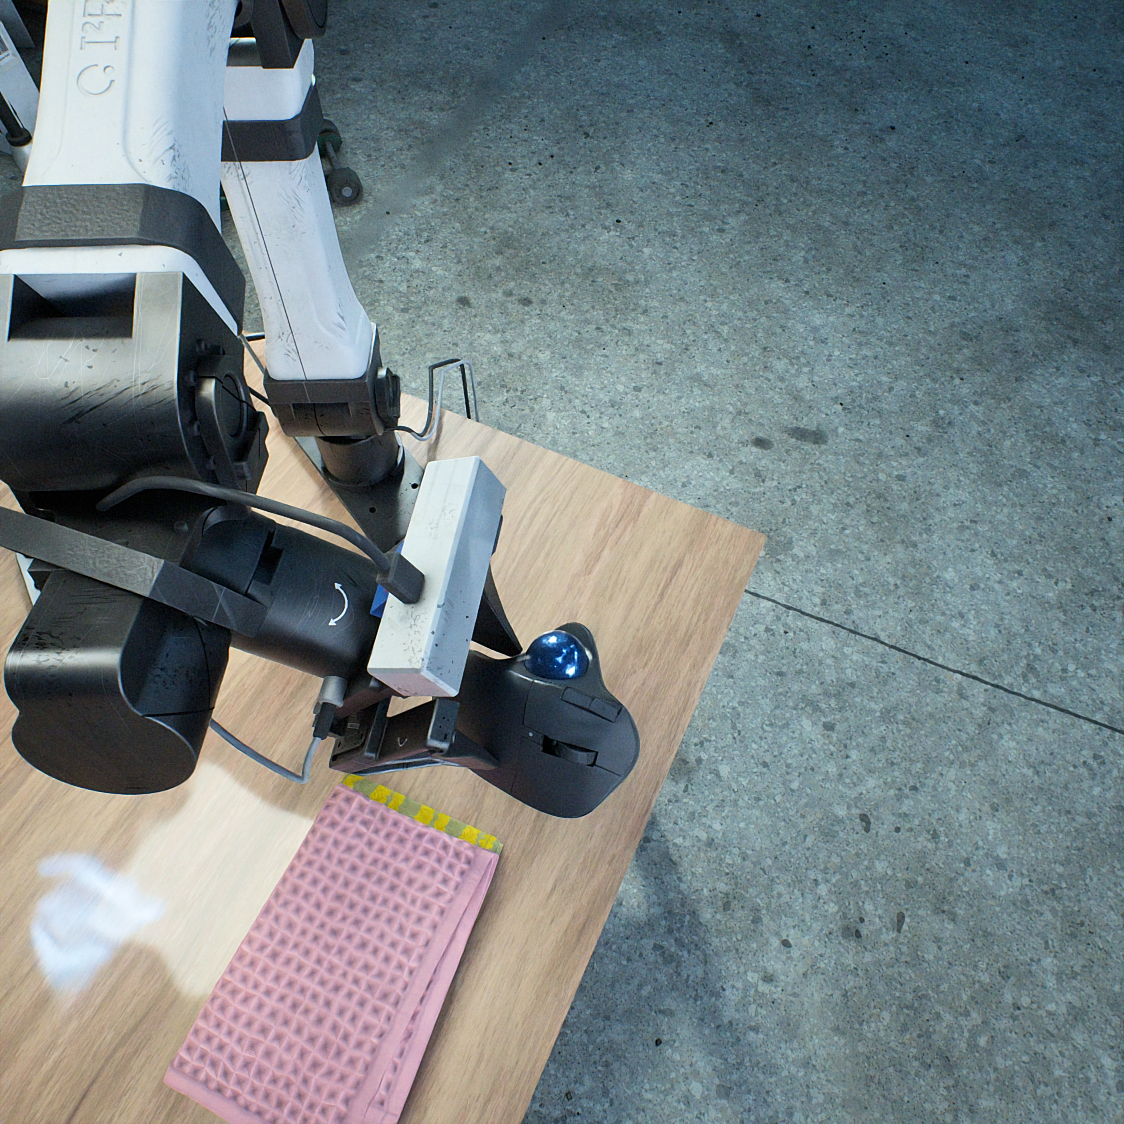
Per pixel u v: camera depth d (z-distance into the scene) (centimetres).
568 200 213.8
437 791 56.8
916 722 143.3
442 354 185.7
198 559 31.9
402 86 238.9
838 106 236.8
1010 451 173.9
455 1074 48.5
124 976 50.8
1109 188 219.4
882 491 168.2
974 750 140.9
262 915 51.1
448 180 217.3
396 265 200.4
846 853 132.0
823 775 138.3
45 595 27.0
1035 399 181.3
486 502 32.1
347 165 219.9
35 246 26.9
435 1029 49.6
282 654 34.5
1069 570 159.3
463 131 228.3
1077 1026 120.1
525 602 64.4
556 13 260.5
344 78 240.6
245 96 41.4
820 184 218.6
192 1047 47.8
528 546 67.0
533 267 200.7
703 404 179.3
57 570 27.7
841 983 122.5
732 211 212.4
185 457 27.1
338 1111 46.0
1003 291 198.6
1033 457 173.1
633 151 224.7
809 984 122.4
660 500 69.4
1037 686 147.0
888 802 136.2
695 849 132.0
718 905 127.8
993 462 172.3
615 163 221.9
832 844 132.7
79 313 29.5
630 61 247.2
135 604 26.8
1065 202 216.1
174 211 27.4
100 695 25.5
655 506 69.1
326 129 215.7
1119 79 245.8
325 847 53.0
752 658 149.0
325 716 35.2
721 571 66.0
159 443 26.7
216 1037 47.7
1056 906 128.4
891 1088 115.9
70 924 52.3
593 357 185.9
